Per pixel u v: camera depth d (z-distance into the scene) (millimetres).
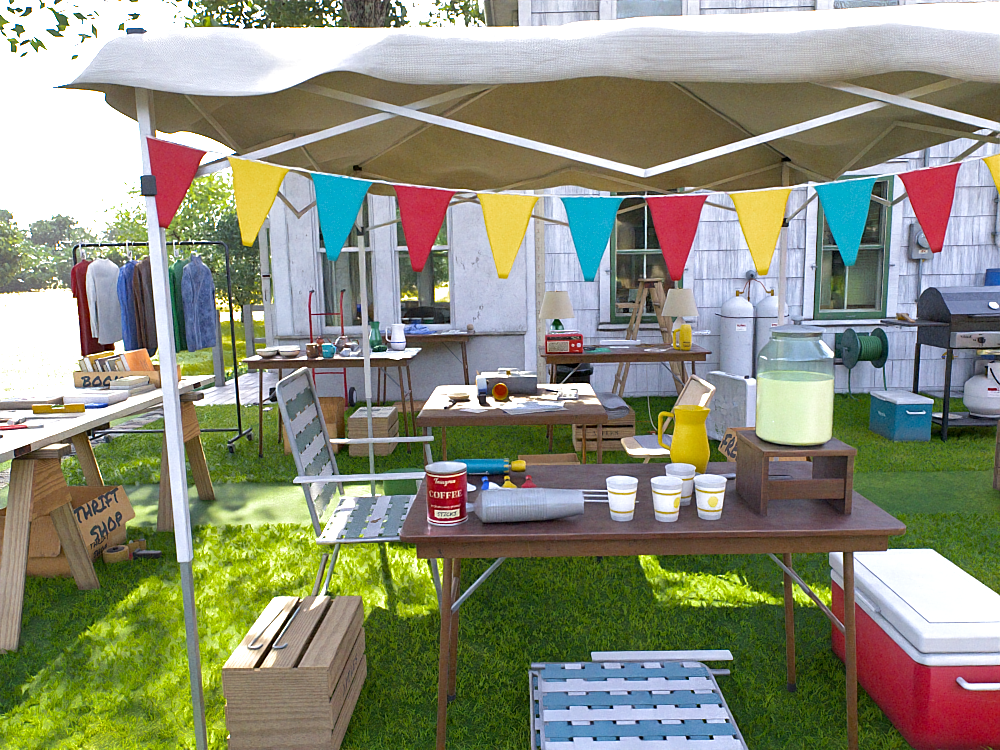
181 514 1906
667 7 6986
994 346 5291
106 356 4225
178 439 1881
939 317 5480
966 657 1998
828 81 1718
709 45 1687
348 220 1789
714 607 2914
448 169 4094
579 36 1687
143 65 1675
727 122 3684
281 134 2945
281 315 7439
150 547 3666
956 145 7167
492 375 3881
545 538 1746
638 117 3455
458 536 1747
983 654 2002
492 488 2004
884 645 2203
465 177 4202
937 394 7332
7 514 2778
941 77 2284
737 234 7310
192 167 1774
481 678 2458
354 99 1757
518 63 1676
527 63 1675
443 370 7507
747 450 1932
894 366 7492
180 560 1924
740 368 7110
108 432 5739
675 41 1684
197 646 1977
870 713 2220
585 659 2557
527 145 1769
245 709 2039
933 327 5568
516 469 2233
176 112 2035
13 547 2756
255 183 1778
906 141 2981
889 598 2203
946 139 2674
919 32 1662
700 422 2167
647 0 6978
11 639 2697
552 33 2591
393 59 1677
